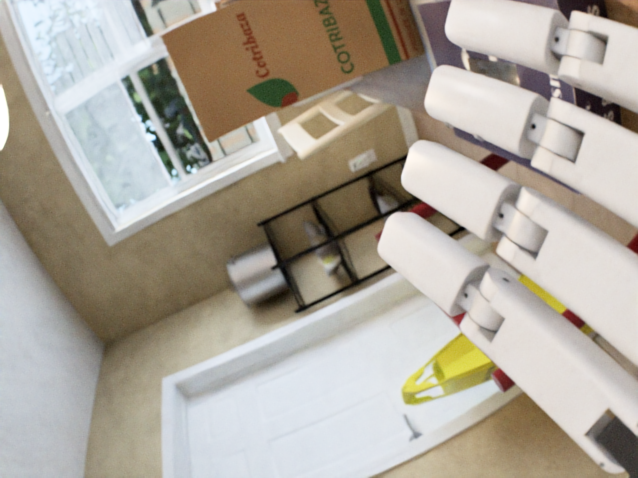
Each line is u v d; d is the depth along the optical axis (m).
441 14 0.341
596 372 0.053
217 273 2.649
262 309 2.390
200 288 2.667
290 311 2.281
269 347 2.111
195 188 2.352
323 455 1.552
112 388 2.218
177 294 2.642
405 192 2.735
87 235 2.289
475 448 1.198
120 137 2.099
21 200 2.051
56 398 1.801
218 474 1.617
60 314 2.268
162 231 2.420
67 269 2.344
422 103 0.654
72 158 2.046
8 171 1.944
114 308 2.563
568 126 0.061
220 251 2.584
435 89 0.084
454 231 2.233
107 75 1.953
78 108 1.942
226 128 0.528
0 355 1.496
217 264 2.620
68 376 2.032
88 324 2.563
